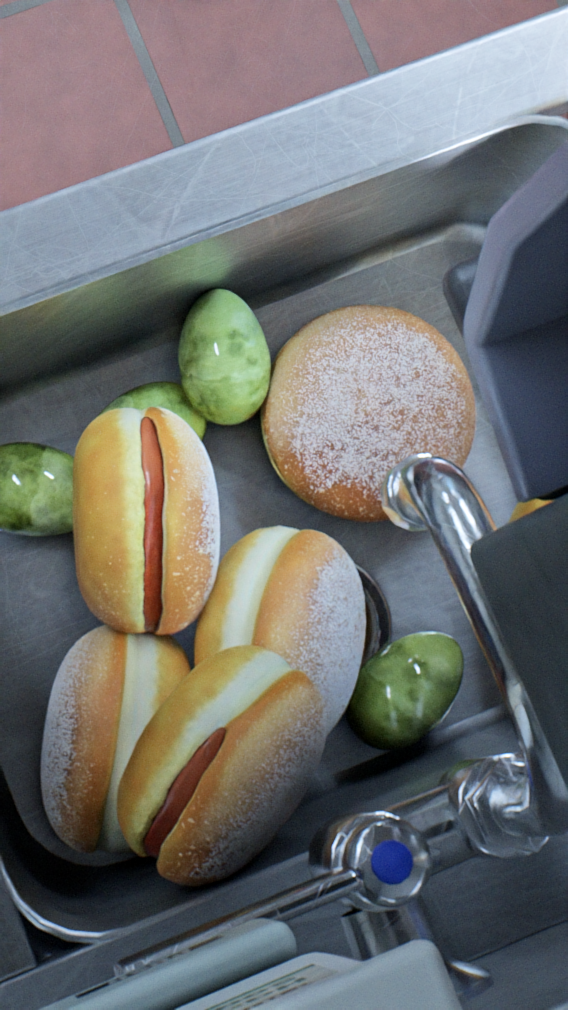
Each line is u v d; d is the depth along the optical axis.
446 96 1.156
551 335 0.538
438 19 2.075
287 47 2.058
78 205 1.129
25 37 2.044
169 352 1.247
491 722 1.209
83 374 1.241
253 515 1.229
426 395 1.193
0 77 2.034
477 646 1.221
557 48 1.166
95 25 2.051
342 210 1.176
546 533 0.533
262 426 1.221
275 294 1.257
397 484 0.924
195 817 1.032
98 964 1.047
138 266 1.128
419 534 1.233
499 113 1.155
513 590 0.572
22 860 1.161
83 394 1.238
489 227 0.500
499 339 0.535
